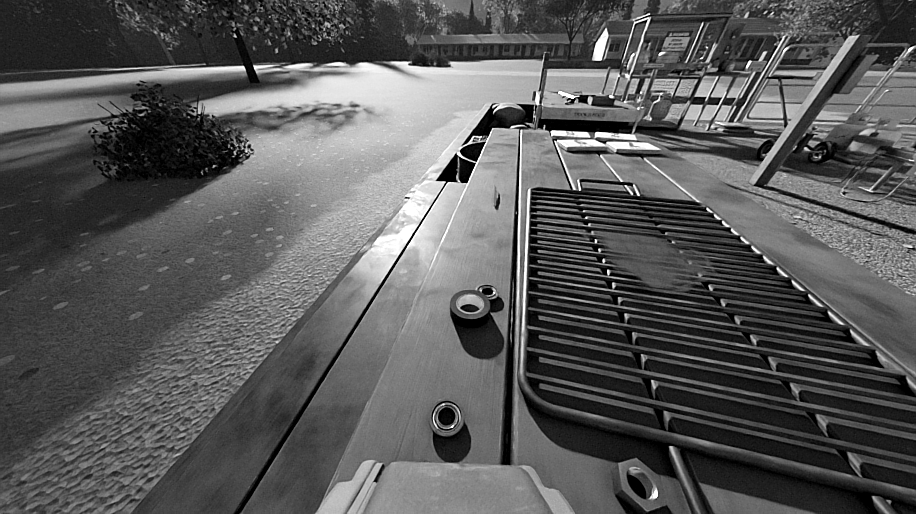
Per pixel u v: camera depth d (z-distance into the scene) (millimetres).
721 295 383
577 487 217
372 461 126
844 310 372
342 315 766
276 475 470
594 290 391
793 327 349
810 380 279
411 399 272
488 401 271
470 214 603
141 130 2789
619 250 467
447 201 1393
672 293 399
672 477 222
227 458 490
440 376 292
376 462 127
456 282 417
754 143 4210
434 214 1274
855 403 271
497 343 327
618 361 308
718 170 3151
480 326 348
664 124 4952
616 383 287
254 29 8325
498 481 51
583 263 442
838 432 250
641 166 887
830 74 2201
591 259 468
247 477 467
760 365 304
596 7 31784
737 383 287
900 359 312
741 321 358
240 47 13176
